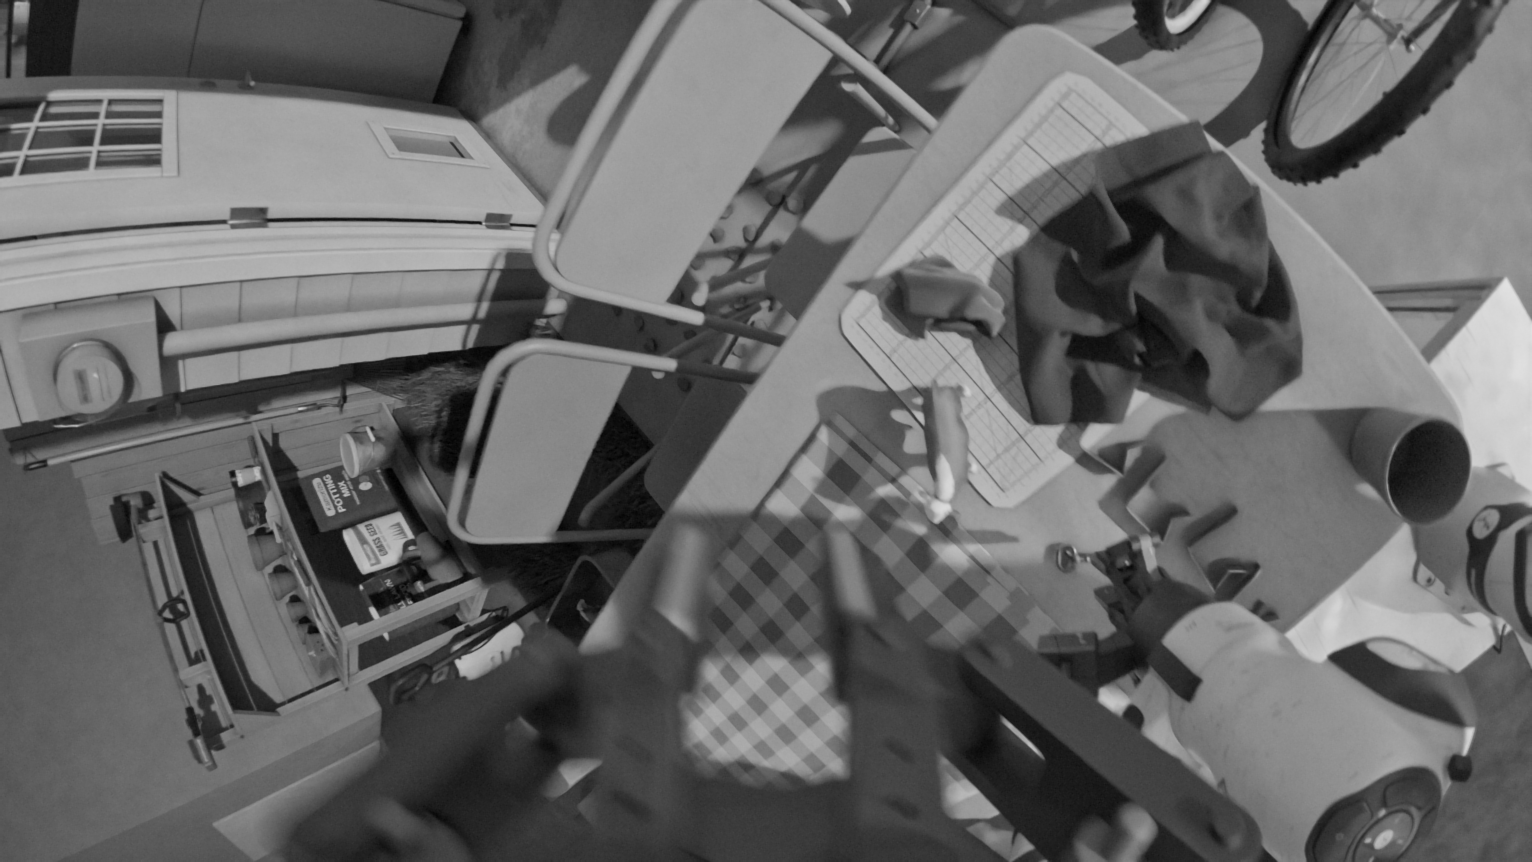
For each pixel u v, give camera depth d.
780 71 0.599
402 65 1.862
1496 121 0.475
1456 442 0.250
